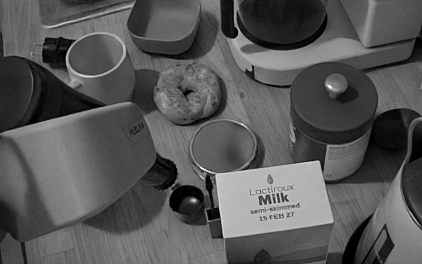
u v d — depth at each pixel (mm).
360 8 806
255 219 508
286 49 828
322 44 837
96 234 705
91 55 808
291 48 829
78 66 798
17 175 293
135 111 338
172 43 836
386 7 775
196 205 728
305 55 824
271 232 503
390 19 796
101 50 808
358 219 725
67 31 904
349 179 758
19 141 289
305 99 686
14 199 296
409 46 849
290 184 529
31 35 899
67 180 289
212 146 763
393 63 874
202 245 701
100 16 923
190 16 910
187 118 789
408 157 527
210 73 821
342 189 749
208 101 800
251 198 520
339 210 732
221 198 519
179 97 796
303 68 817
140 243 700
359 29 829
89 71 823
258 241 512
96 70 829
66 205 291
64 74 853
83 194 292
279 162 772
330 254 697
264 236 506
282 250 535
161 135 793
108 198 298
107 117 311
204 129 778
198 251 696
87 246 696
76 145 291
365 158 777
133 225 714
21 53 877
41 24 911
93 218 718
